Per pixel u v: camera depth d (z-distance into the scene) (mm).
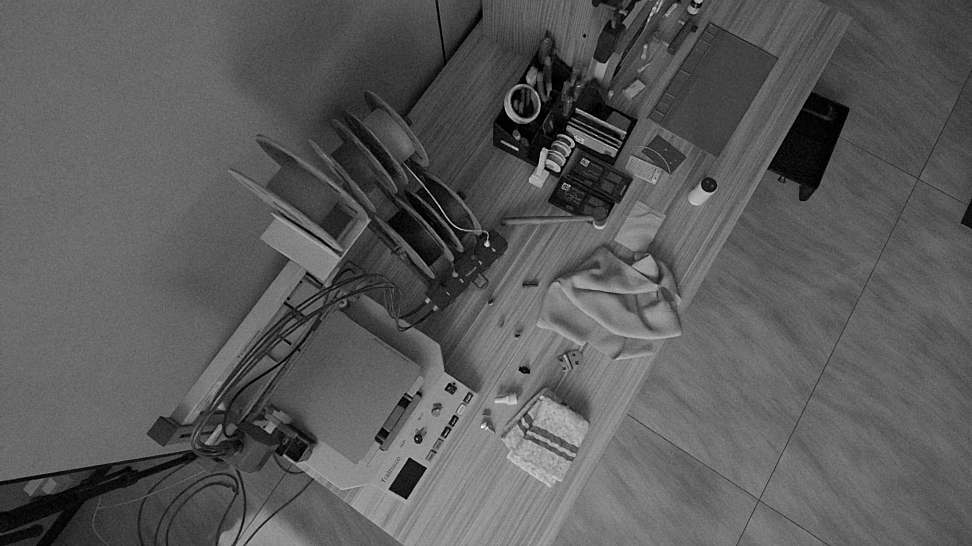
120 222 831
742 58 1479
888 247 2122
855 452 1934
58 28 602
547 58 1264
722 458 1932
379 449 1168
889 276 2093
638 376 1271
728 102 1446
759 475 1917
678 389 1993
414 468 1185
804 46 1489
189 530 1886
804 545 1860
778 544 1861
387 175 1063
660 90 1458
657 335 1275
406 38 1278
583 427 1210
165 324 1075
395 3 1156
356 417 1154
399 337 1228
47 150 668
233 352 878
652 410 1975
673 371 2009
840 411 1969
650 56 1485
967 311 2057
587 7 1182
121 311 943
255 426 1007
